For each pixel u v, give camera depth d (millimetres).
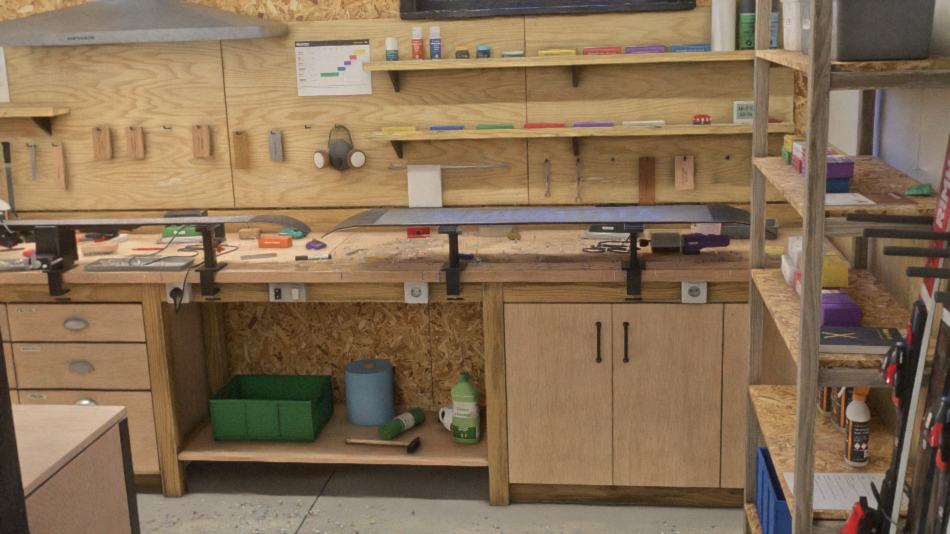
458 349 4420
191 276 3720
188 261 3777
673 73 4035
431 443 4039
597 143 4131
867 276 3205
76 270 3799
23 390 4025
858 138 3229
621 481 3801
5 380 1712
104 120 4364
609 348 3694
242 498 4019
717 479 3754
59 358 3973
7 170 4423
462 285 3709
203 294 3717
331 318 4459
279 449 4034
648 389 3710
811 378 2443
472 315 4378
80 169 4427
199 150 4285
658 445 3753
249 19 4018
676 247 3686
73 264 3856
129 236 4386
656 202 4155
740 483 3746
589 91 4090
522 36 4074
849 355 2493
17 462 1746
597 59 3912
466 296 3716
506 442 3821
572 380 3738
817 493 2649
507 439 3834
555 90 4105
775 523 3054
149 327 3895
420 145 4221
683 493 3822
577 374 3730
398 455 3939
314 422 4111
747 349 3633
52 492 2044
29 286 3920
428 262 3729
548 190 4161
